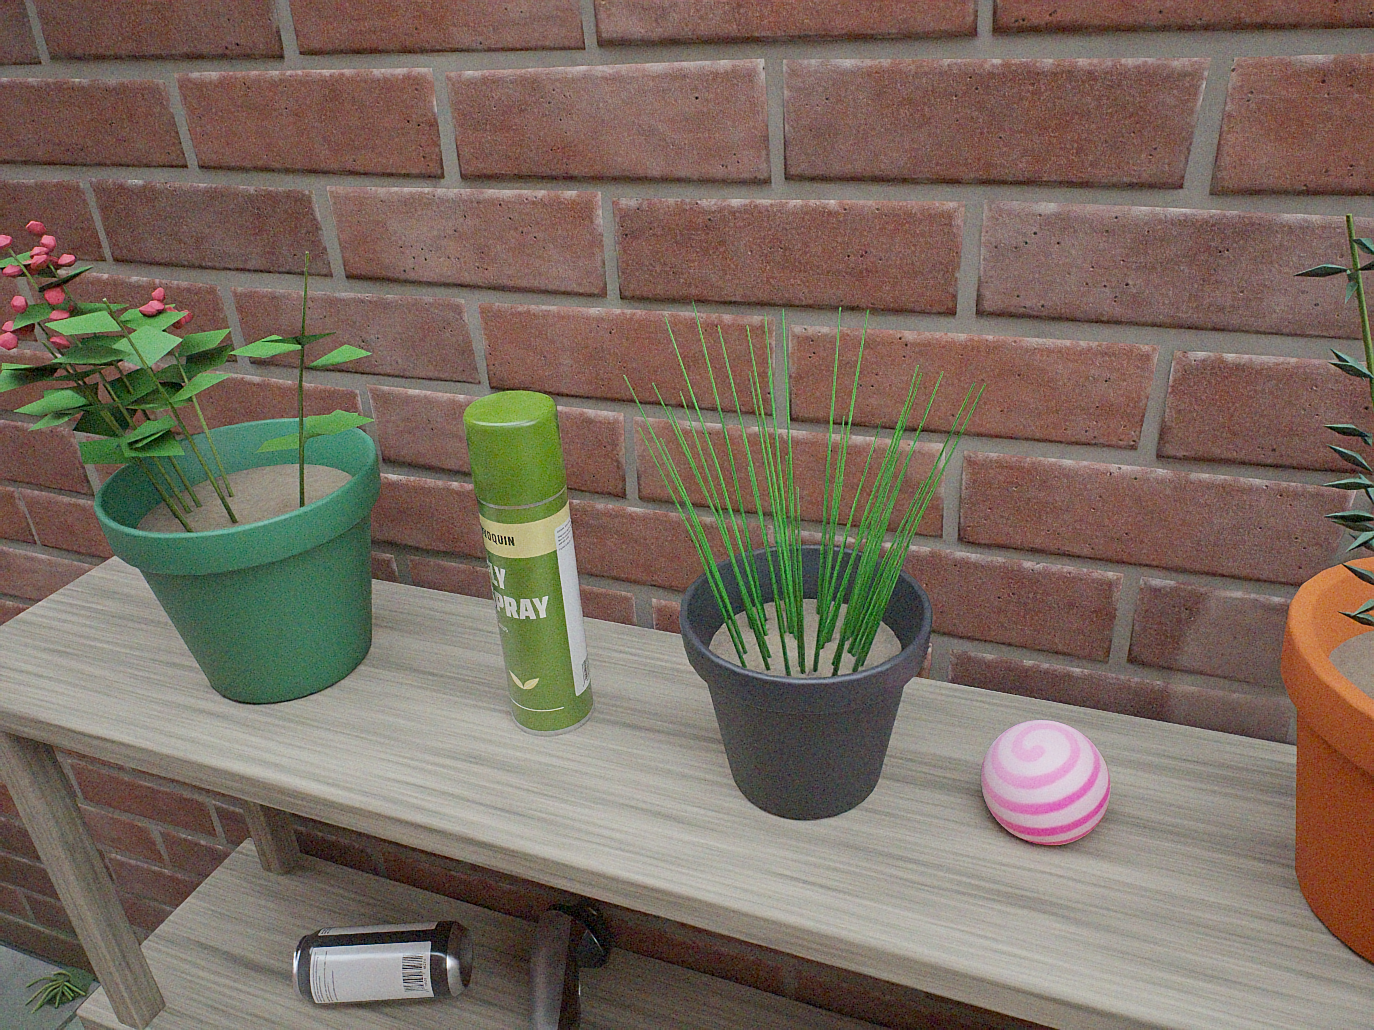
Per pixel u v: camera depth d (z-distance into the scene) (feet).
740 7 1.934
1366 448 1.894
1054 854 1.954
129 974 3.101
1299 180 1.742
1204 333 1.912
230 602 2.272
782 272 2.141
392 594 2.883
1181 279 1.878
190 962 3.385
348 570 2.416
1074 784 1.894
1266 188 1.765
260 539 2.180
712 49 2.000
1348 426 1.426
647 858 2.002
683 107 2.059
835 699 1.814
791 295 2.157
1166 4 1.696
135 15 2.427
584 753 2.272
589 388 2.447
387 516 2.878
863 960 1.834
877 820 2.053
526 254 2.342
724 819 2.079
